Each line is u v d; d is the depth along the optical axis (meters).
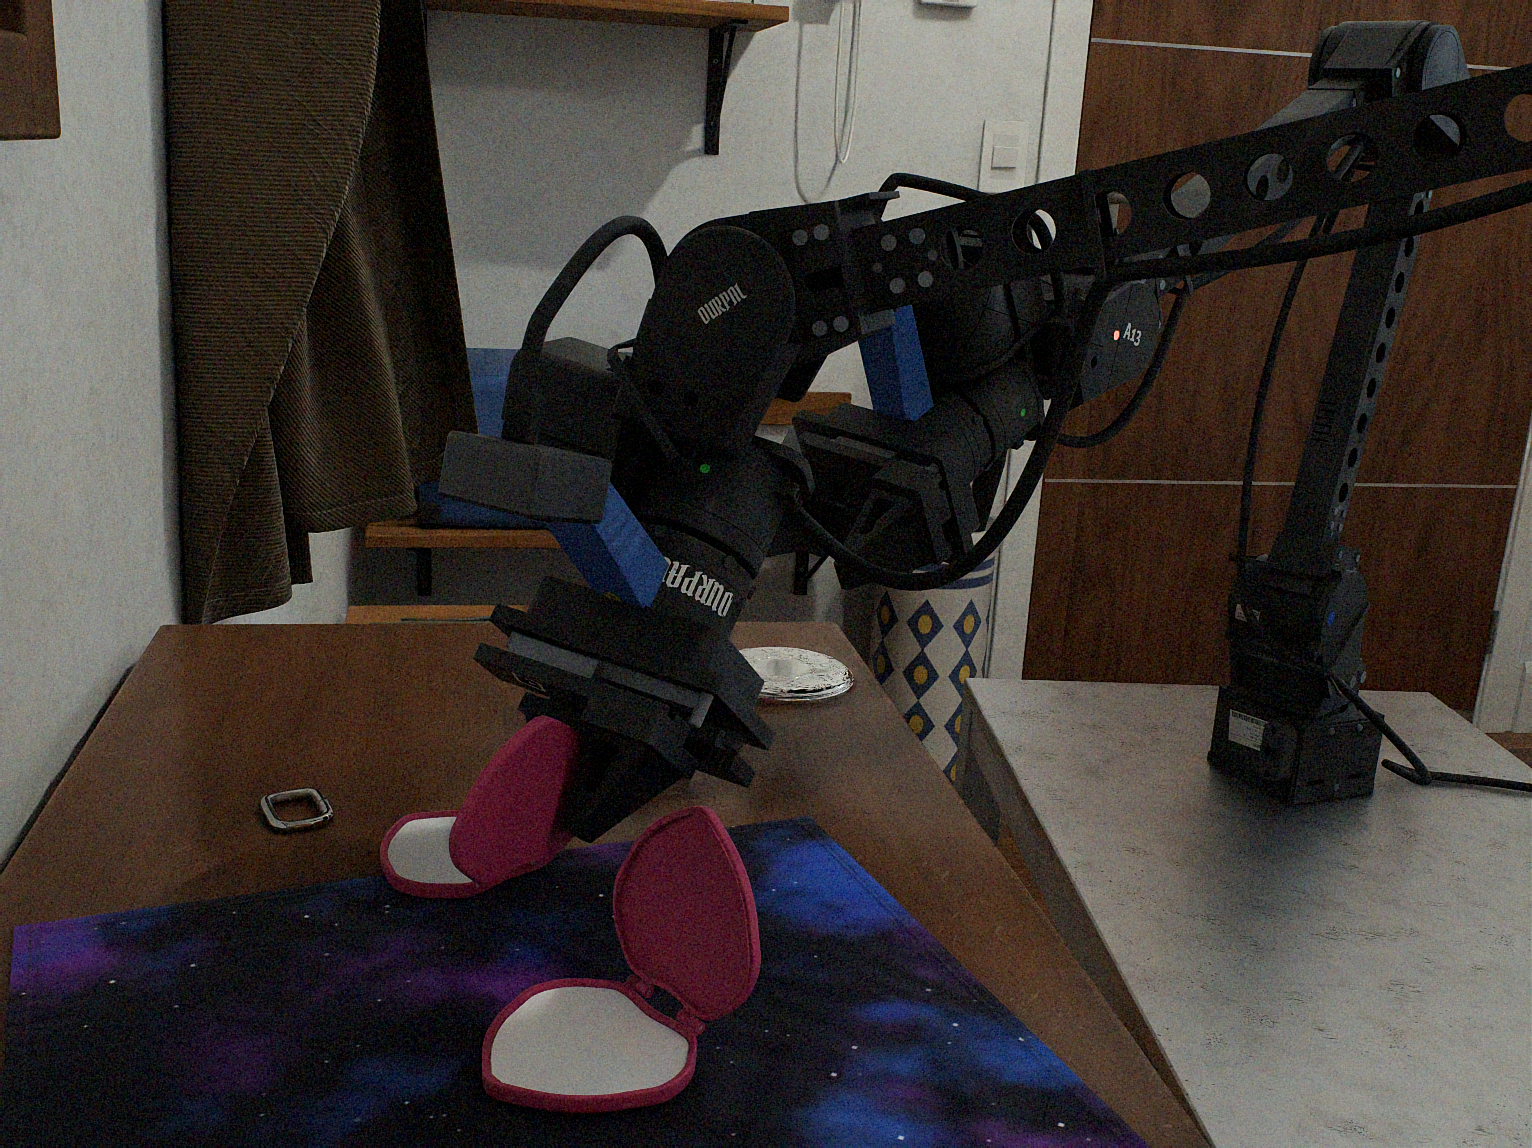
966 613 2.639
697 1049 0.491
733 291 0.562
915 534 0.733
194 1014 0.495
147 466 0.915
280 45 0.950
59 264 0.723
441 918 0.563
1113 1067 0.497
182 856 0.603
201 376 0.974
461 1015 0.502
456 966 0.531
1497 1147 0.776
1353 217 2.803
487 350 2.498
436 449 1.191
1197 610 2.975
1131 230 0.534
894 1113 0.464
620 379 0.582
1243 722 1.218
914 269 0.564
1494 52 2.762
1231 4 2.652
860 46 2.561
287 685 0.790
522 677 0.590
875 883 0.608
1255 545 2.958
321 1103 0.454
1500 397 2.961
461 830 0.548
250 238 0.959
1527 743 3.117
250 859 0.604
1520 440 2.996
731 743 0.605
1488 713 3.148
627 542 0.565
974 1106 0.469
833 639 0.911
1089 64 2.638
